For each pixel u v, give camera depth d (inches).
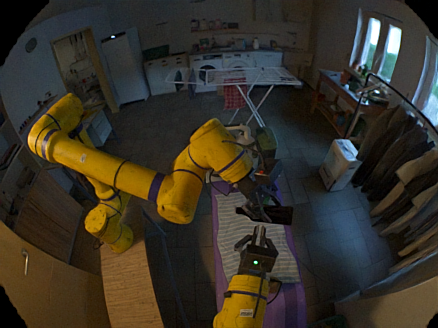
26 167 41.61
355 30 64.50
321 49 108.40
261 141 37.14
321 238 60.24
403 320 12.97
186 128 106.92
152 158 91.43
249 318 11.45
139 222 42.00
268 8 92.90
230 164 18.02
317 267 53.38
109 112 134.49
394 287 23.43
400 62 43.86
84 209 70.97
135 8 88.20
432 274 11.99
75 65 111.66
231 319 11.52
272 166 16.41
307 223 64.79
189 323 43.67
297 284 25.52
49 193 48.10
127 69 110.83
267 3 89.44
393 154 33.13
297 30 115.29
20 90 32.68
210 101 128.42
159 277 53.75
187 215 17.32
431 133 40.76
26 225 33.00
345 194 71.85
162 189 17.40
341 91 76.31
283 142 95.21
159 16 99.51
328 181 70.31
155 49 111.14
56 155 14.81
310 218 66.04
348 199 70.04
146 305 29.02
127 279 32.46
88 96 142.94
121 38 89.78
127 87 122.98
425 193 21.45
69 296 26.77
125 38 90.69
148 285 32.00
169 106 127.80
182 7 96.55
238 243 18.71
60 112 16.64
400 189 32.47
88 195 67.75
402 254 28.07
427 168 25.63
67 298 25.69
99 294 39.50
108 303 28.05
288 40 123.84
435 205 37.82
